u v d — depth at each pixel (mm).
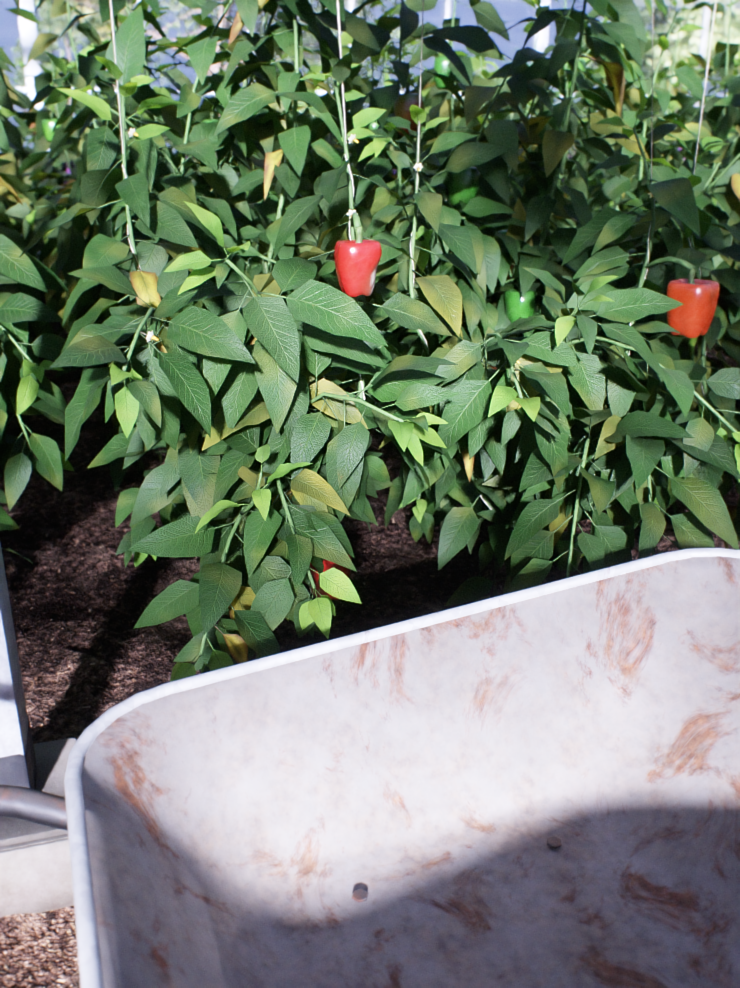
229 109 1728
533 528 1375
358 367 1405
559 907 952
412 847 1035
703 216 1863
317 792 1039
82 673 1832
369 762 1060
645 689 1149
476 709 1105
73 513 2634
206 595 1180
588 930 924
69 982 1263
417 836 1049
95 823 850
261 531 1241
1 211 2587
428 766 1078
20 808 940
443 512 2348
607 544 1389
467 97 1913
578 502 1383
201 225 1534
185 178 1700
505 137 1955
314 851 1017
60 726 1680
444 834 1054
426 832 1053
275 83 1775
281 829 1018
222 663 1212
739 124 3311
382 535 2506
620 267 1585
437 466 1696
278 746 1038
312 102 1347
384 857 1020
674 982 865
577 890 973
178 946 798
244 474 1310
